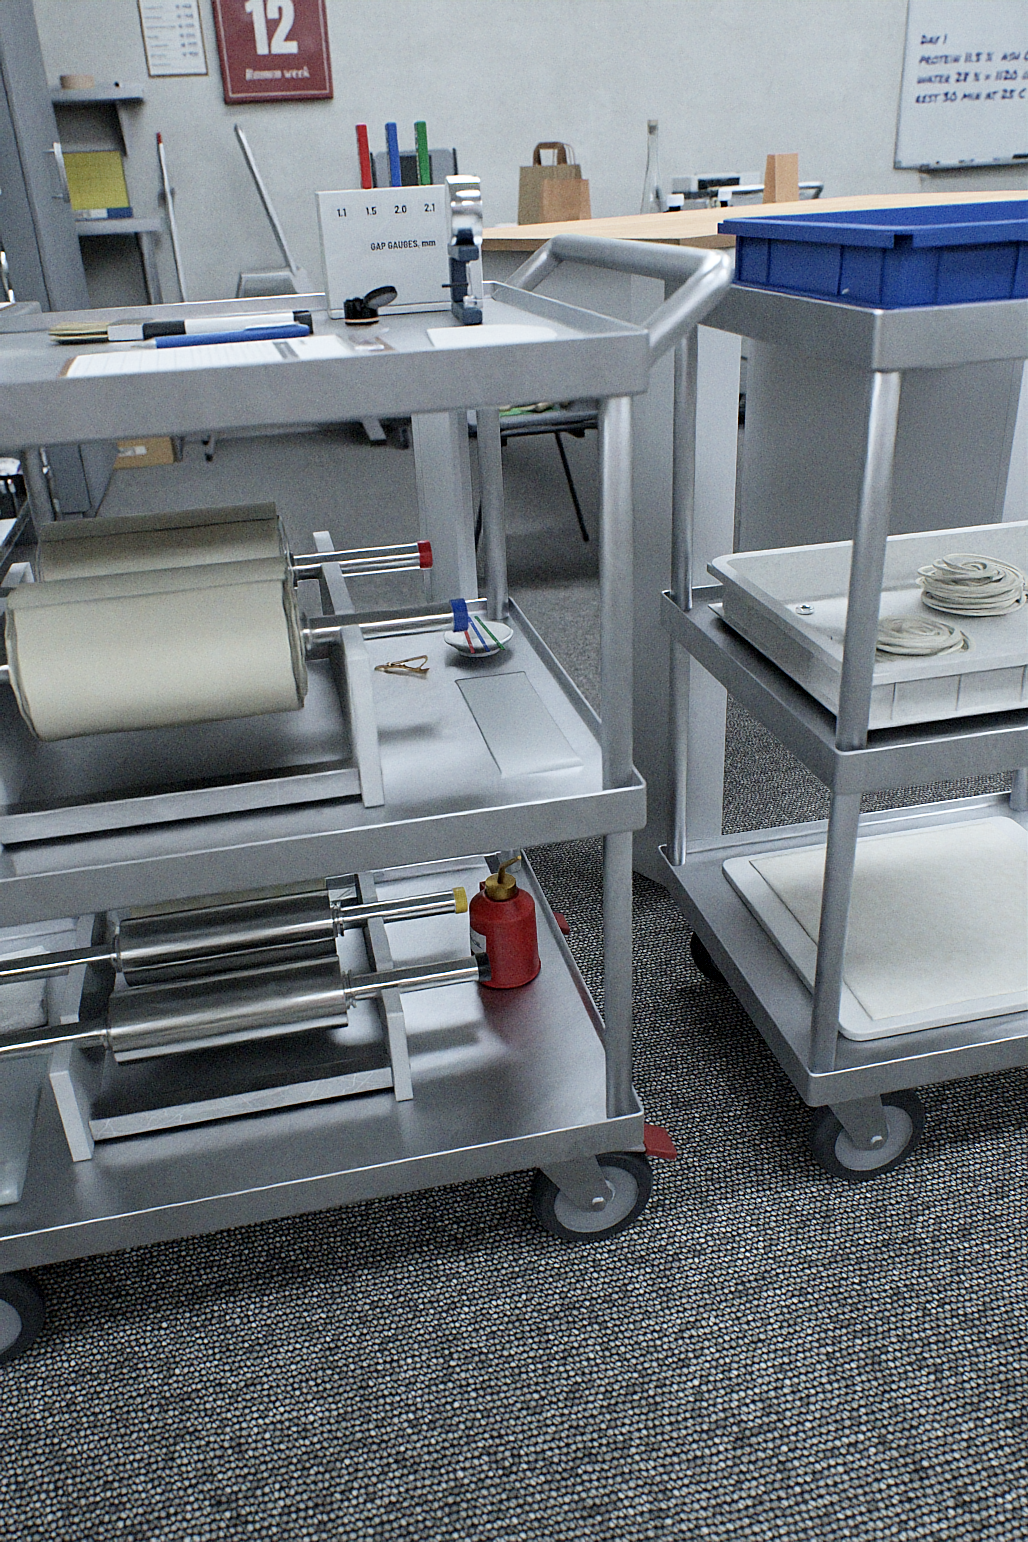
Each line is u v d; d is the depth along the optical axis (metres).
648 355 0.789
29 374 0.861
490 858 1.291
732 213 1.917
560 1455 0.999
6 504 2.997
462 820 0.909
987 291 0.882
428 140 4.879
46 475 3.506
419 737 1.071
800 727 1.030
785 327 0.953
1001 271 0.877
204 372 0.733
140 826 0.946
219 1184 1.052
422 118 4.840
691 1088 1.389
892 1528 0.933
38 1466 1.013
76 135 4.614
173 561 1.067
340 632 0.955
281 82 4.654
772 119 5.125
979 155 5.364
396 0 4.645
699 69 4.979
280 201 4.861
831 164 5.257
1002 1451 0.984
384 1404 1.049
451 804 0.953
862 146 5.252
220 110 4.679
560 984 1.287
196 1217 1.024
